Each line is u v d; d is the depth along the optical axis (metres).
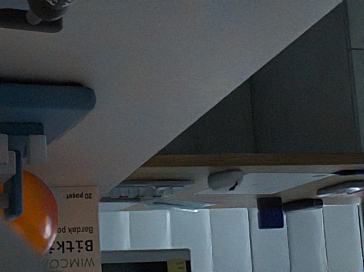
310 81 1.894
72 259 0.656
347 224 2.531
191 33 0.309
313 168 1.642
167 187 1.682
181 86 0.384
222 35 0.314
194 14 0.289
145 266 1.968
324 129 1.823
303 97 1.932
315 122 1.869
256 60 0.349
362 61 1.703
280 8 0.288
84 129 0.462
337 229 2.514
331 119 1.789
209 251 2.397
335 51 1.770
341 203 2.306
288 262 2.459
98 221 0.666
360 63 1.701
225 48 0.330
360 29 1.718
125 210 2.157
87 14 0.283
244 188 1.871
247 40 0.322
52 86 0.354
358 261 2.519
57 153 0.528
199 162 1.539
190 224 2.393
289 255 2.574
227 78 0.375
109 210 2.033
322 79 1.832
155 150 0.538
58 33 0.300
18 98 0.346
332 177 1.784
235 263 2.407
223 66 0.355
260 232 2.442
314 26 1.872
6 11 0.259
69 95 0.355
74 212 0.664
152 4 0.277
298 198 2.127
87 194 0.669
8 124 0.372
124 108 0.419
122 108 0.419
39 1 0.242
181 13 0.287
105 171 0.608
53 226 0.554
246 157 1.566
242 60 0.348
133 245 2.326
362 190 2.004
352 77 1.698
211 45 0.325
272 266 2.434
